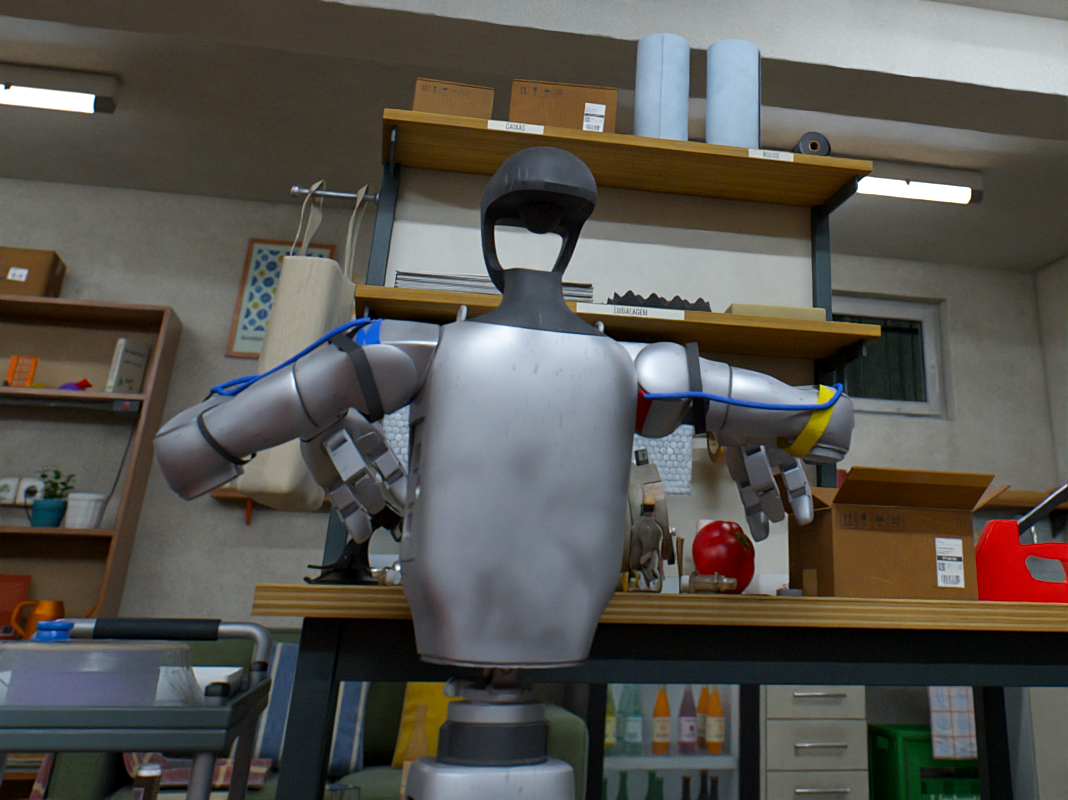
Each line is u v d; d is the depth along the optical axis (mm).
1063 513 4797
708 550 1428
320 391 1071
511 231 2045
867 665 1366
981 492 1498
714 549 1425
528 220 1215
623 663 1304
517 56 2864
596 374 1122
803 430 1199
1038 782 3917
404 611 1226
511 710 996
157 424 4155
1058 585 1646
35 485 4014
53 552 3956
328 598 1214
